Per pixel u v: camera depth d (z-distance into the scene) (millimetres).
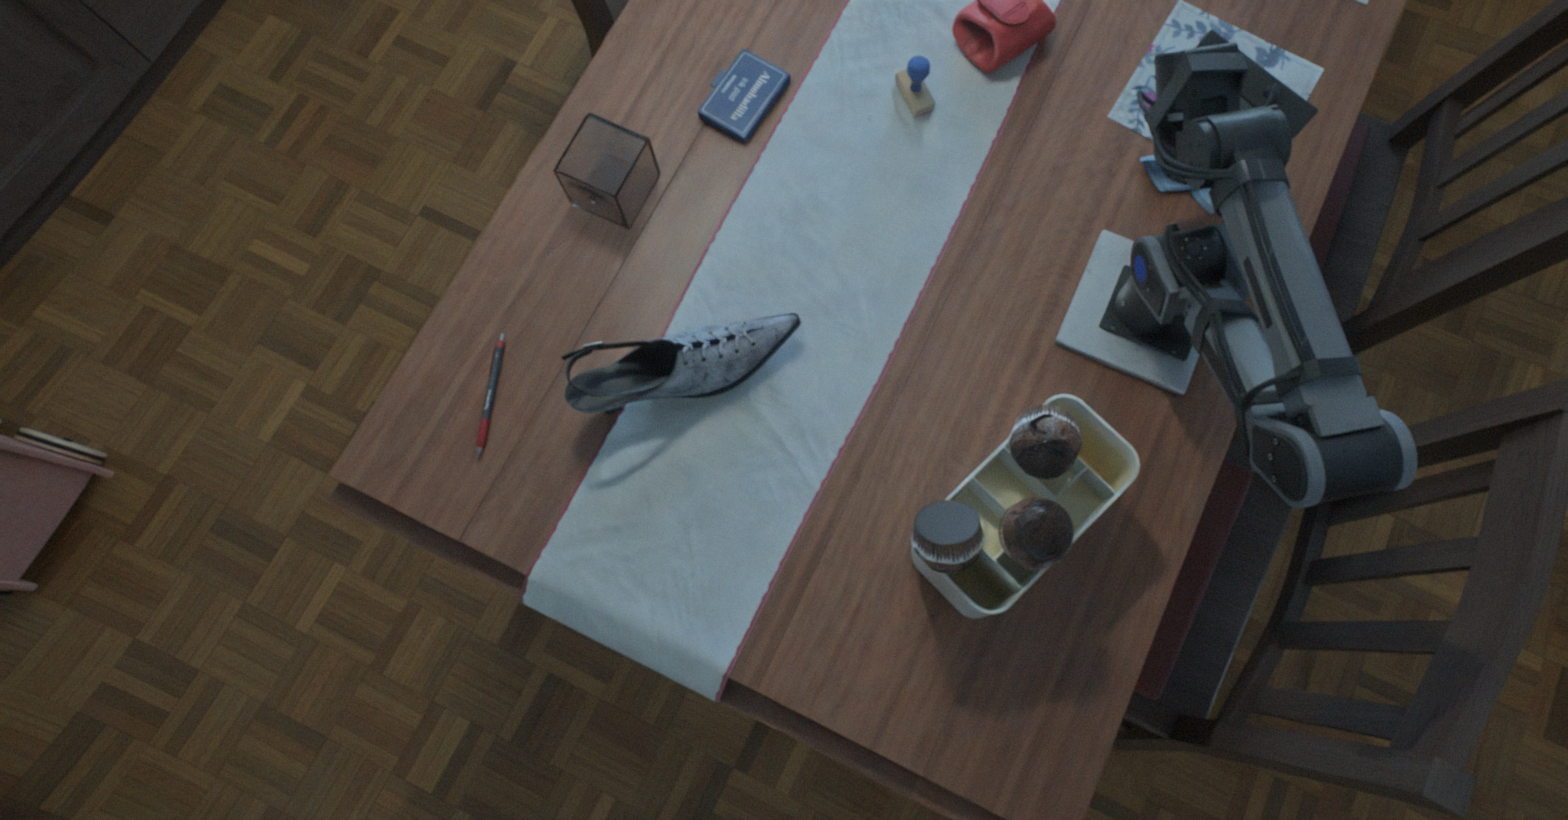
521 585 1049
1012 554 904
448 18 2096
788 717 1012
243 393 1874
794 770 1689
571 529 1039
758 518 1041
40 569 1788
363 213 1974
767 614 1015
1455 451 1045
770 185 1146
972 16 1148
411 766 1693
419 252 1951
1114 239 1114
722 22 1207
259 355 1894
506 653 1743
